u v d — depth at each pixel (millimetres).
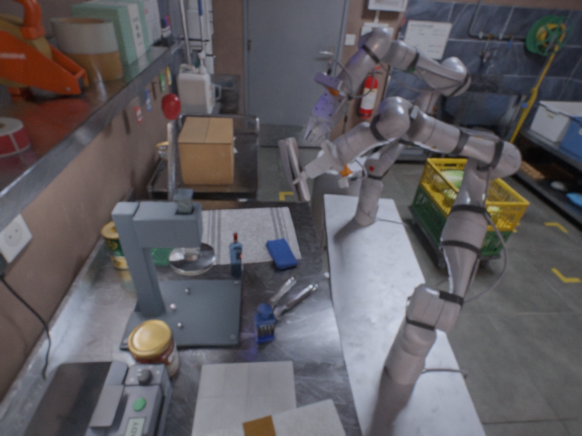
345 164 893
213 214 1236
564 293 2242
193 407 692
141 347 657
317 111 978
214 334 820
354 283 1225
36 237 759
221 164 1418
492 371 1746
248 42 3184
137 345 660
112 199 1158
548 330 1985
